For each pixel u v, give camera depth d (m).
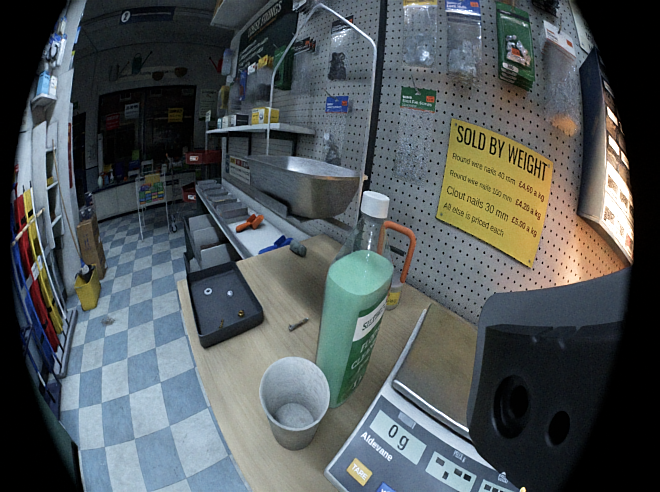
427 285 0.555
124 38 1.521
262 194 0.365
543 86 0.180
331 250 0.731
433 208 0.512
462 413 0.159
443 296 0.517
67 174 0.604
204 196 1.317
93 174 2.083
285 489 0.154
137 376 0.778
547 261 0.255
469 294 0.453
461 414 0.158
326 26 0.660
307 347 0.363
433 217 0.516
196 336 0.318
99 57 1.246
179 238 2.466
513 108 0.279
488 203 0.384
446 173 0.463
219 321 0.363
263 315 0.413
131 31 1.498
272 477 0.164
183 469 0.509
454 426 0.151
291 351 0.349
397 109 0.539
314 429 0.185
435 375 0.215
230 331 0.335
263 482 0.155
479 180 0.394
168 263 1.925
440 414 0.167
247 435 0.204
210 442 0.708
